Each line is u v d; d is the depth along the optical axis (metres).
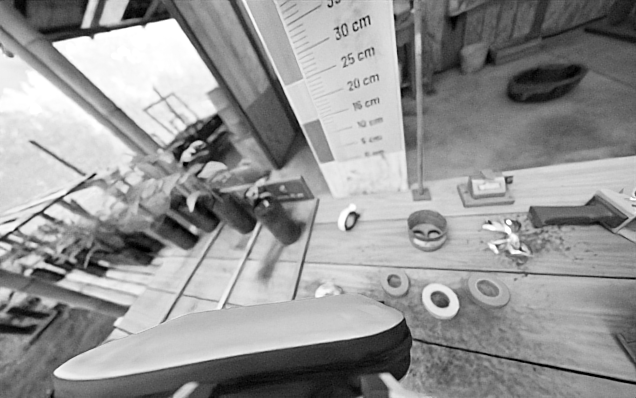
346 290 0.495
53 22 2.325
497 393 0.300
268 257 0.674
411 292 0.436
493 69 2.327
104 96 1.111
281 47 0.411
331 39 0.382
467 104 2.069
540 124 1.531
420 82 0.378
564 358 0.297
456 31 2.424
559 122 1.476
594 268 0.349
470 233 0.470
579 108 1.491
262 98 2.534
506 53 2.237
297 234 0.666
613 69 1.615
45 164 9.534
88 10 2.531
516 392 0.294
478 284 0.399
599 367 0.281
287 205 0.833
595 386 0.272
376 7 0.336
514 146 1.491
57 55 0.968
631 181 0.414
